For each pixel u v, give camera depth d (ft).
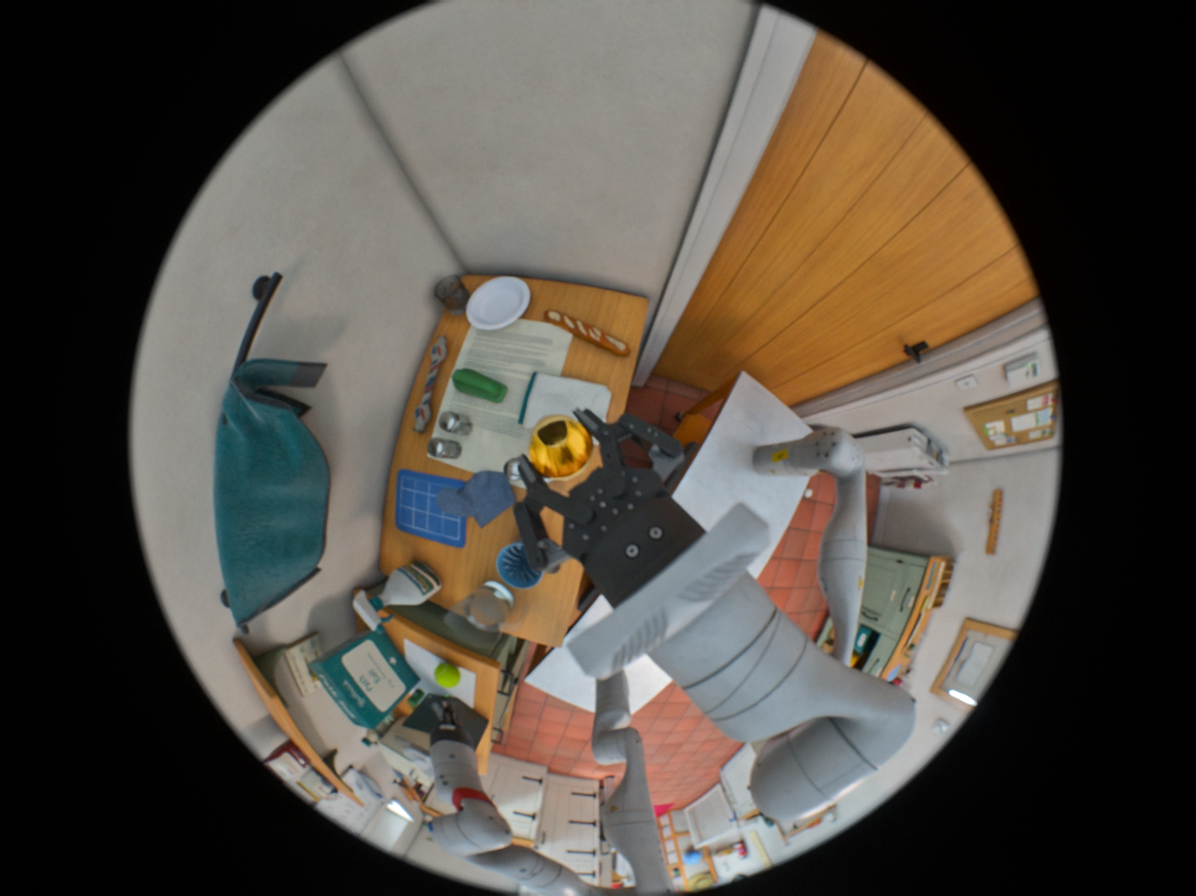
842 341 1.919
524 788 2.314
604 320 2.138
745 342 2.766
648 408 4.584
